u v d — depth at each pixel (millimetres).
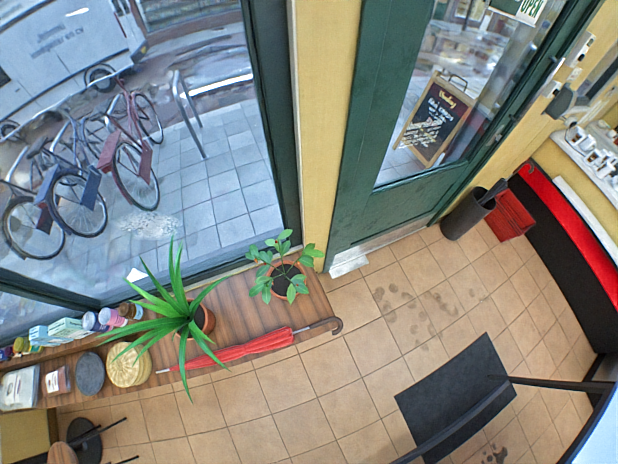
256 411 1098
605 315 951
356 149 559
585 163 943
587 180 960
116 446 881
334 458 947
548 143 1167
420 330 1321
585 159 937
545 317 1260
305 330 859
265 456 954
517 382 857
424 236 1670
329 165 595
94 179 1684
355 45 315
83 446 808
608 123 1374
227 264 939
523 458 777
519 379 850
